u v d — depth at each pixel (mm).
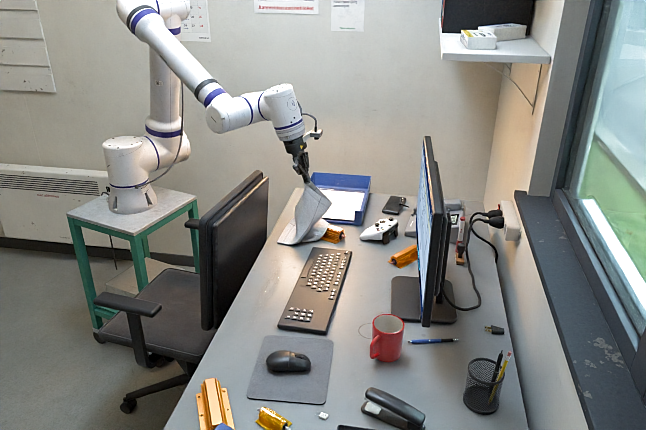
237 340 1467
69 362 2451
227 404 1260
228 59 2587
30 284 3006
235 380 1333
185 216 3033
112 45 2661
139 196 2248
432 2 2314
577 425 1059
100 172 2919
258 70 2584
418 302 1597
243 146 2776
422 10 2335
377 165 2690
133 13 1858
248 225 1841
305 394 1287
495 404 1261
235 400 1275
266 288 1686
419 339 1455
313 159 2738
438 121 2537
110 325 1967
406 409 1185
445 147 2586
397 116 2562
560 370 1197
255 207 1867
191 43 2585
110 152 2149
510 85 2162
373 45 2437
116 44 2655
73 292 2938
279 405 1262
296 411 1246
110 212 2262
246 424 1212
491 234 2333
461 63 2403
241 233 1796
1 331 2645
